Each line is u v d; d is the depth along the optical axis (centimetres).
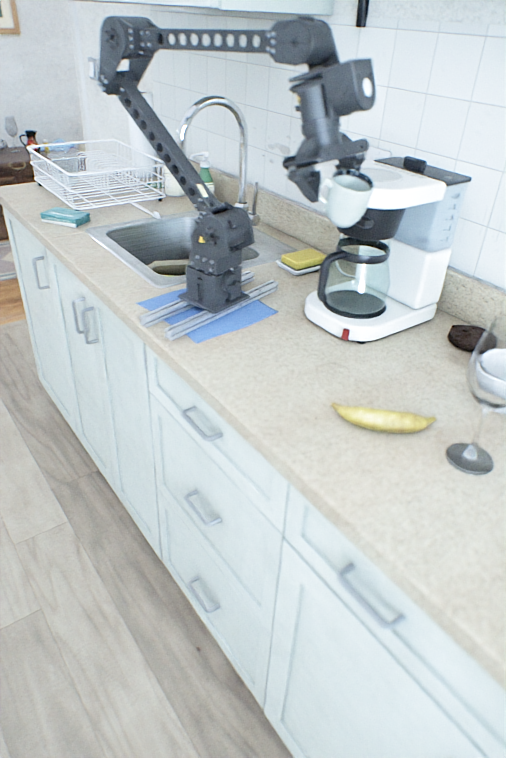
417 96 115.0
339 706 95.9
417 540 68.9
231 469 101.8
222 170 181.7
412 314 112.4
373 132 127.0
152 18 188.7
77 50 247.8
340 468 79.1
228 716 135.4
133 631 152.6
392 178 98.1
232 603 124.5
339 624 85.9
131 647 148.8
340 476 77.7
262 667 119.5
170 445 126.7
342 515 72.0
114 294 122.4
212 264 109.1
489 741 65.3
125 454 159.9
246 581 113.8
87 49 239.0
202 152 171.2
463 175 102.7
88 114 259.2
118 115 233.6
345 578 81.8
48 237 149.6
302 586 93.7
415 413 90.8
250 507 100.1
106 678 141.7
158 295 123.0
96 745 128.8
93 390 167.7
